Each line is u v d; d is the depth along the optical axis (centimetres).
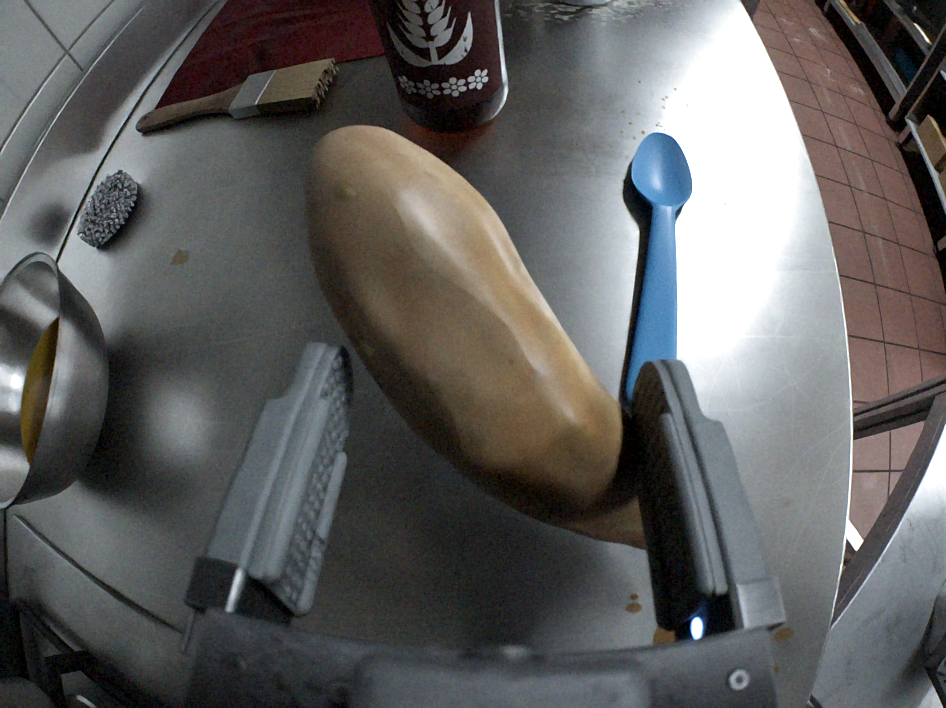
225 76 30.7
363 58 28.5
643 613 16.7
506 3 29.1
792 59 139.3
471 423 11.4
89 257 26.9
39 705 10.5
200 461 20.9
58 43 20.8
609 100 24.7
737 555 7.6
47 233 25.9
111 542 20.0
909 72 104.0
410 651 5.8
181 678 16.7
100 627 17.8
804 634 14.9
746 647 5.4
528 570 17.9
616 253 21.6
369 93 27.1
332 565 18.8
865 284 107.6
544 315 12.2
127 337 23.9
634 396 13.5
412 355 11.3
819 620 14.9
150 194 27.5
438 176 12.0
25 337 21.8
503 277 11.9
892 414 47.2
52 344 22.4
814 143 124.6
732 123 23.5
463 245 11.4
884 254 109.4
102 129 29.2
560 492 12.3
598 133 24.0
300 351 22.0
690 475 9.3
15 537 20.1
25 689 10.8
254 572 7.4
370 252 11.3
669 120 23.9
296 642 5.7
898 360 99.2
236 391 21.8
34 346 22.6
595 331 20.6
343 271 11.6
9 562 20.1
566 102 25.0
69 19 20.5
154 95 32.5
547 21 27.9
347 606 18.1
